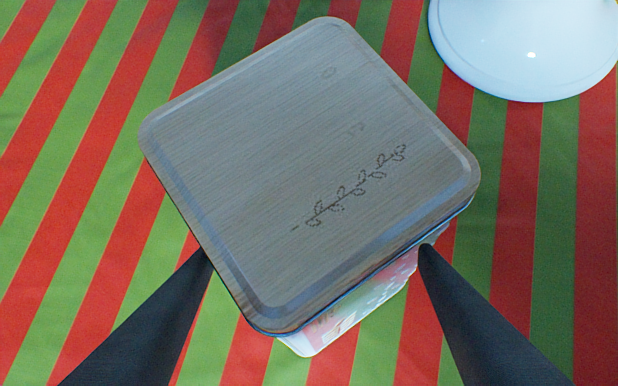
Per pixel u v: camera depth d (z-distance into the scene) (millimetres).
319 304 119
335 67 145
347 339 257
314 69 145
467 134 304
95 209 290
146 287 271
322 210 126
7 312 267
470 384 96
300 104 140
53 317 266
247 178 131
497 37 299
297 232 124
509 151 298
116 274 274
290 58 147
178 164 133
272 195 129
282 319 117
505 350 91
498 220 281
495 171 293
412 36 336
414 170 130
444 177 129
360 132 136
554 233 277
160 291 113
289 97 141
